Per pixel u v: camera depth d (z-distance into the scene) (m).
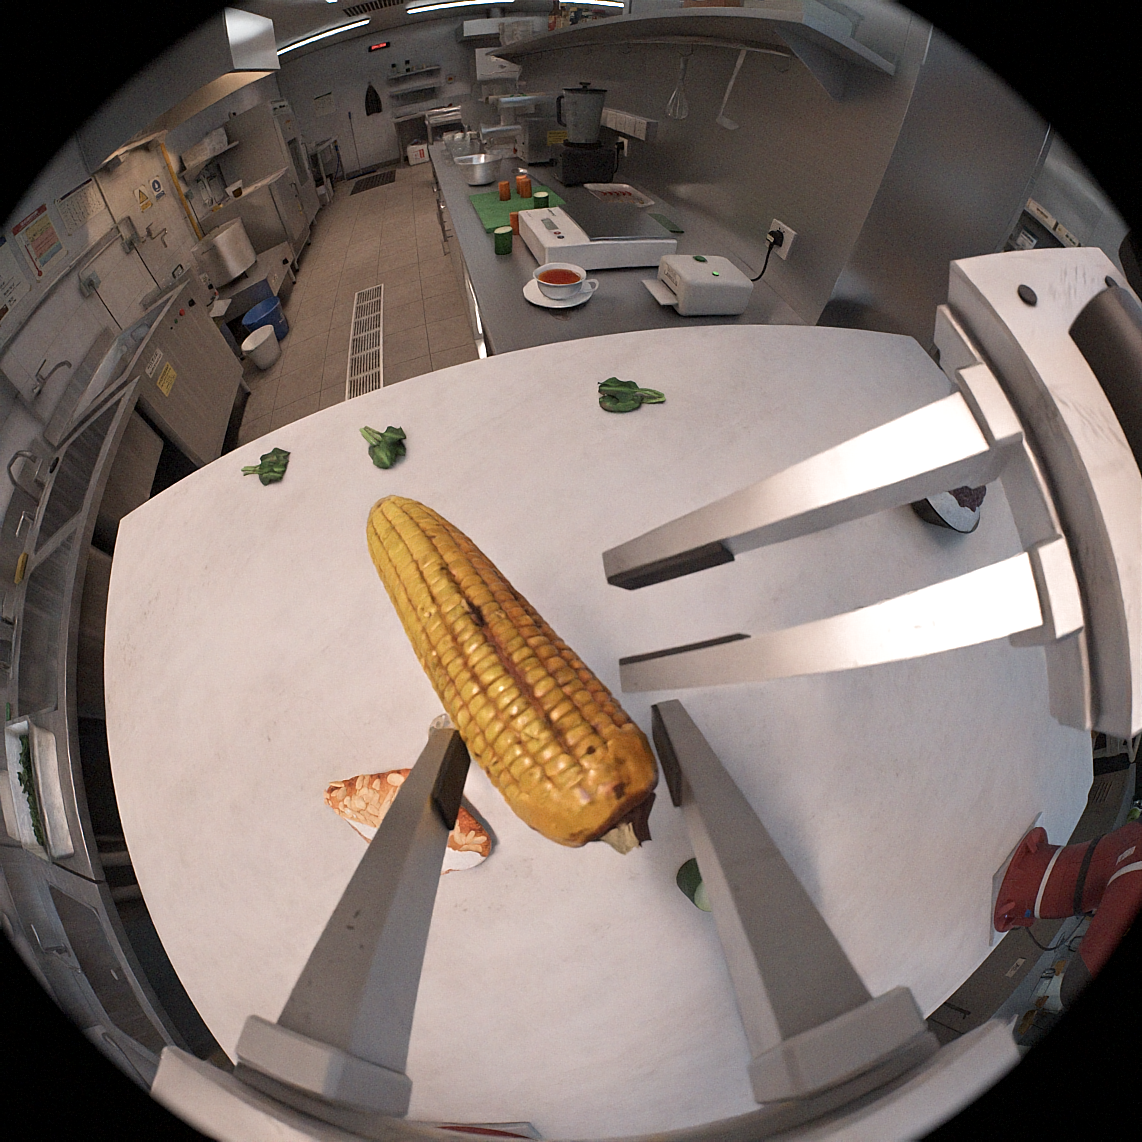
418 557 0.148
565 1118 0.194
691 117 0.671
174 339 1.029
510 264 0.821
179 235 1.275
